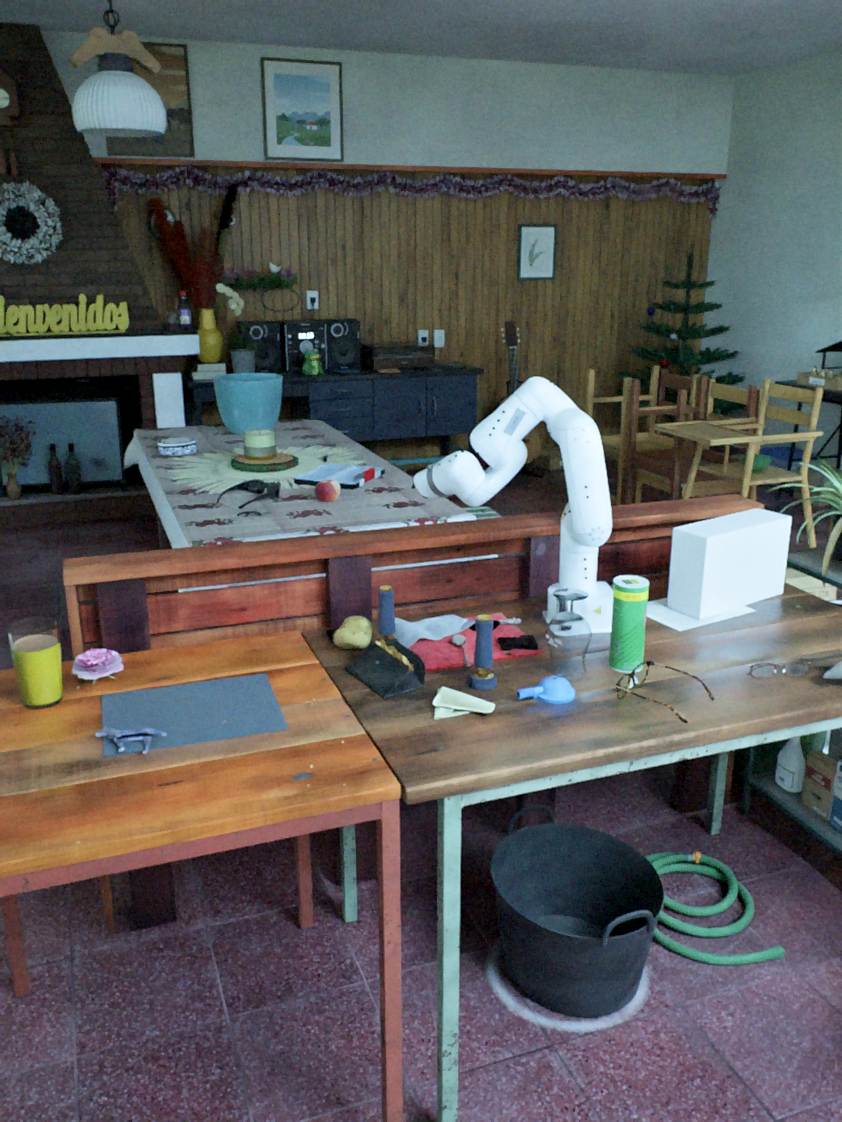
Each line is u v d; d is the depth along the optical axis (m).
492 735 1.648
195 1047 1.954
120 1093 1.848
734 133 6.931
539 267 6.886
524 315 6.962
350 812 1.476
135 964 2.180
